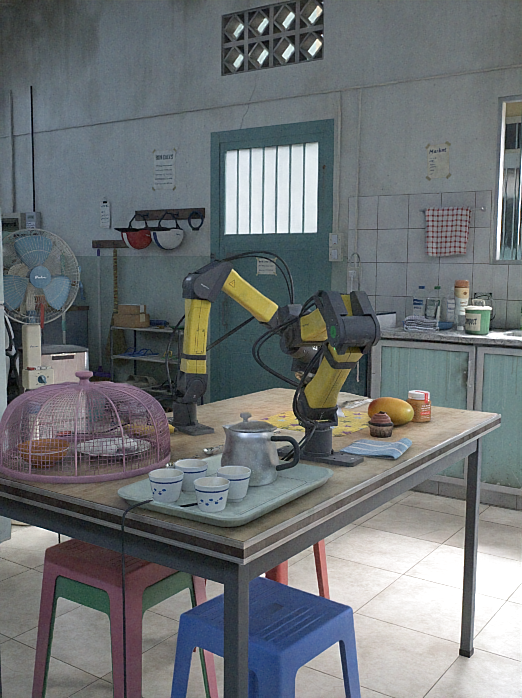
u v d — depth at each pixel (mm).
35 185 6345
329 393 1654
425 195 4417
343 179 4718
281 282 5052
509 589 2813
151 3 5462
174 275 5569
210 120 5258
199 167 5349
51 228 6280
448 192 4339
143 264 5733
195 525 1280
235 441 1493
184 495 1431
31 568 2972
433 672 2235
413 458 1743
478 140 4223
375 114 4558
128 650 1686
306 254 4923
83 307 6057
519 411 3652
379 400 2086
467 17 4195
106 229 5921
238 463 1484
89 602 1749
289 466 1496
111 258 5919
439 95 4325
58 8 6005
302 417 1637
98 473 1528
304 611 1629
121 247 5827
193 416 2019
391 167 4531
